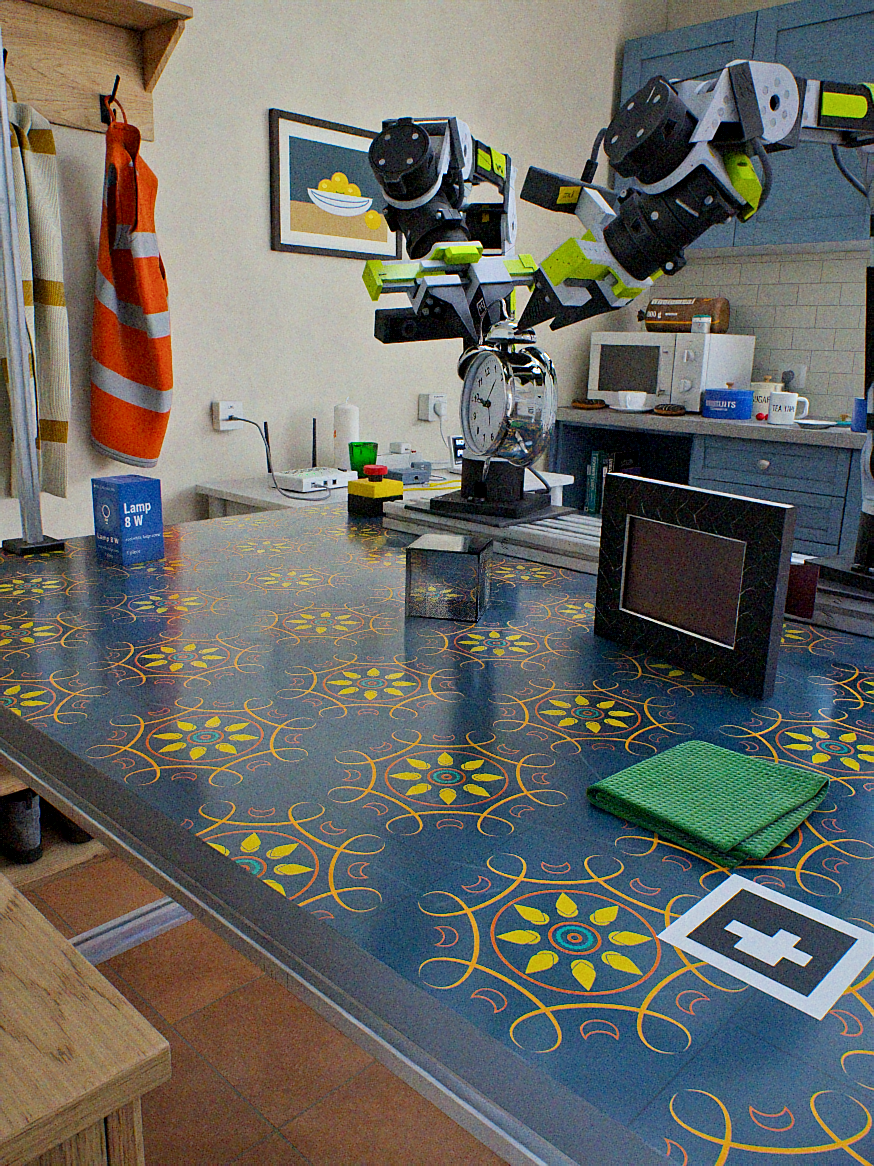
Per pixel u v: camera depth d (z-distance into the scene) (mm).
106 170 1997
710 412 3065
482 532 1323
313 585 1116
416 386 2927
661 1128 355
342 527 1460
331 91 2489
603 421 3196
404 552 1301
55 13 1949
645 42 3197
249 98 2324
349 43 2499
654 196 747
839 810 605
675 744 698
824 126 758
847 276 3161
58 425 2083
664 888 512
